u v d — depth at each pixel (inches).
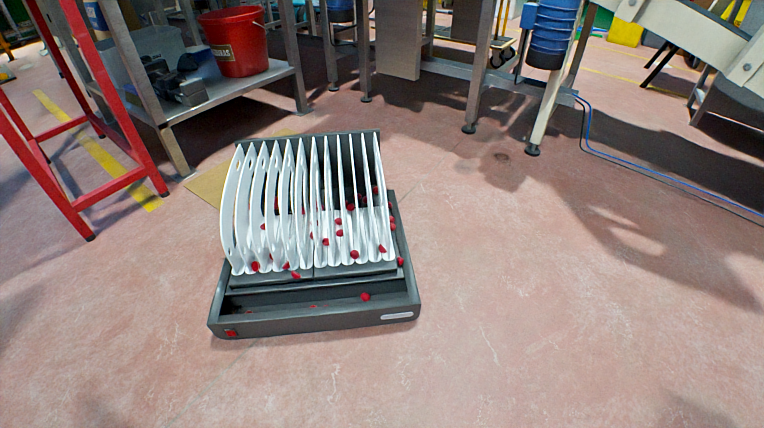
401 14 45.39
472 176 43.73
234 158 28.78
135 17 60.33
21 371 23.50
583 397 22.50
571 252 33.32
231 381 24.12
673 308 27.57
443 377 24.28
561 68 38.41
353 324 26.91
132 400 22.63
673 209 38.06
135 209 39.78
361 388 23.80
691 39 28.51
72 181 45.06
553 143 50.25
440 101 62.32
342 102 62.56
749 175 43.84
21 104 73.54
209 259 33.48
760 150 50.01
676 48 61.71
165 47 52.94
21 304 28.64
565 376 23.81
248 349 26.14
